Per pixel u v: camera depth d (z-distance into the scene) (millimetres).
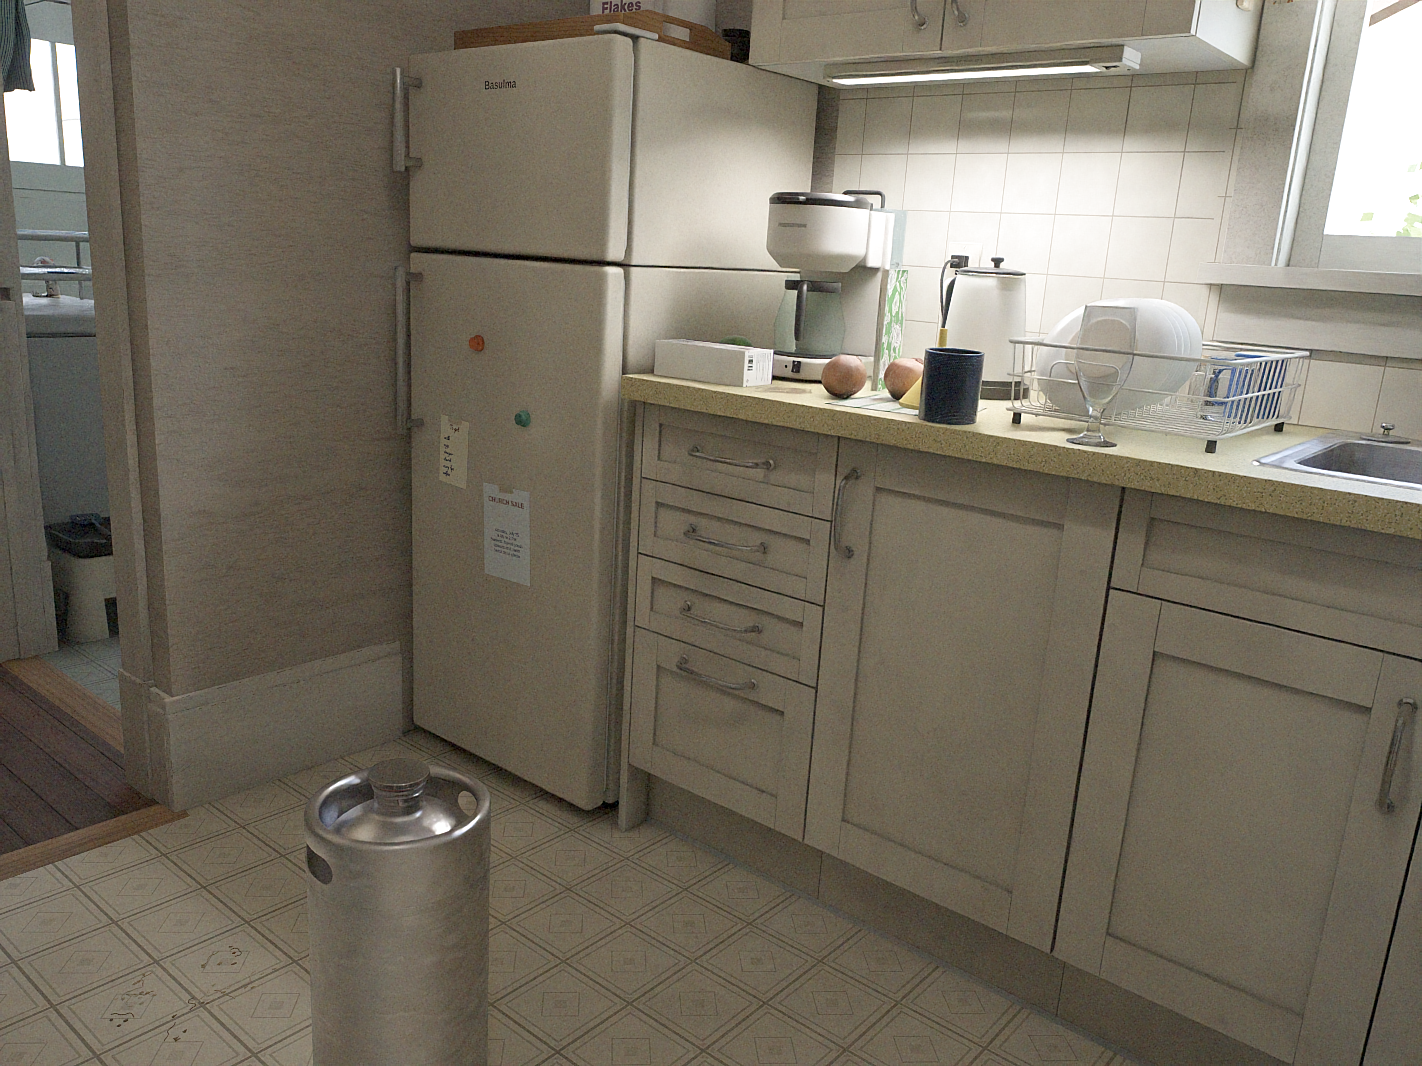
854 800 1860
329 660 2406
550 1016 1691
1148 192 1951
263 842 2118
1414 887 1332
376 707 2518
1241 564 1409
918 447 1626
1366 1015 1389
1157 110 1921
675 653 2065
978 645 1667
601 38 1881
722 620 1988
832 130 2346
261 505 2226
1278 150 1802
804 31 1985
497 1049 1615
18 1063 1534
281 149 2109
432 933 1270
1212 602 1432
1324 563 1348
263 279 2134
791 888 2054
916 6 1804
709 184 2115
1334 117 1819
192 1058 1563
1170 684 1491
